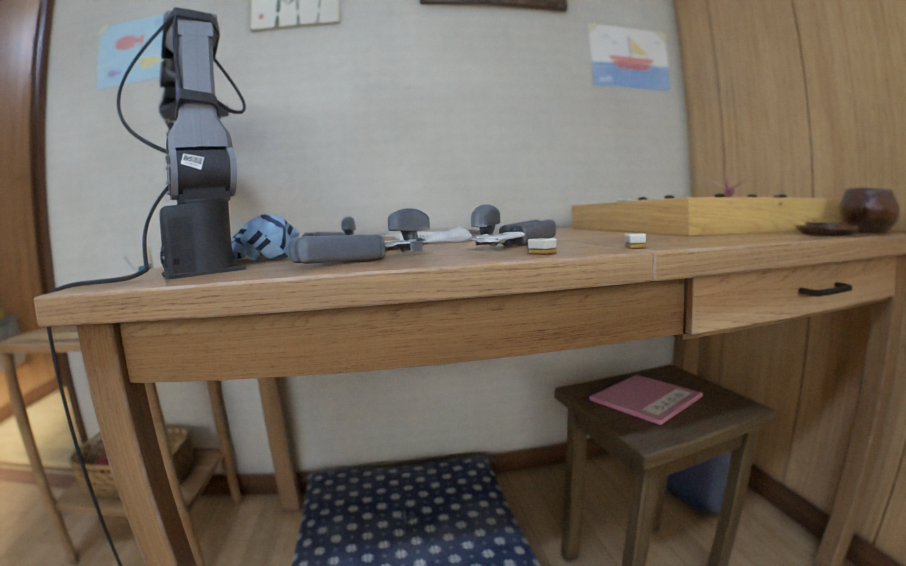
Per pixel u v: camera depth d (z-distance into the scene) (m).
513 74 1.204
